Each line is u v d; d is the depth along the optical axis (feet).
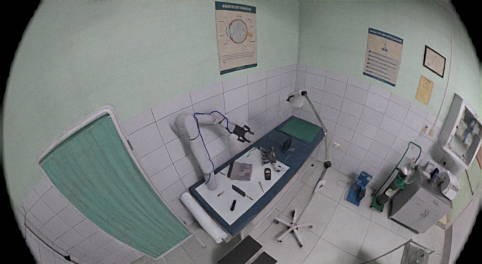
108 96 1.981
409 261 1.066
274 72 5.395
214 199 3.945
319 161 7.977
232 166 4.779
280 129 6.642
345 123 5.992
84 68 1.384
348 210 5.311
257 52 4.346
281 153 5.386
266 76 5.151
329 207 5.630
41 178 0.854
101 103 1.910
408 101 3.369
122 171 1.964
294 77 6.674
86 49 1.257
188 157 4.069
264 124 6.321
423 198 2.628
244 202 3.862
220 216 3.535
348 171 6.786
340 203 5.687
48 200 0.964
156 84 2.664
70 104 1.370
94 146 1.457
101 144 1.541
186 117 2.706
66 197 1.064
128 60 2.013
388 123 4.397
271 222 5.406
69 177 1.131
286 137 6.159
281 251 4.374
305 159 5.159
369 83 4.434
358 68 4.510
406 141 3.910
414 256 1.009
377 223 4.355
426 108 2.756
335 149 6.774
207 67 3.386
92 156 1.456
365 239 3.970
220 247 4.589
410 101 3.297
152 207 2.671
